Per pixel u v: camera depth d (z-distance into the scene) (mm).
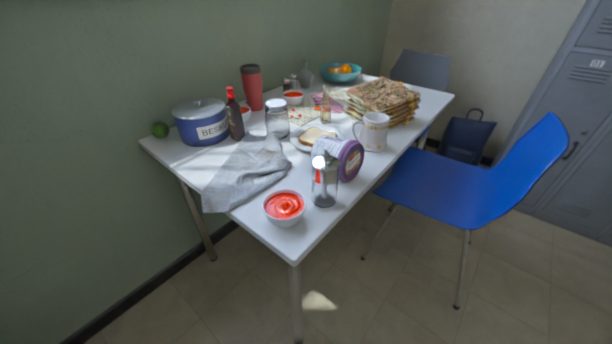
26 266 774
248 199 629
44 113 671
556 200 1436
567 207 1418
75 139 742
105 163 828
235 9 964
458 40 1734
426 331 1051
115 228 939
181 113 783
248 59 1101
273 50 1189
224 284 1212
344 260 1320
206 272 1262
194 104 836
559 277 1247
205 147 824
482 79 1754
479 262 1310
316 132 869
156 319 1085
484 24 1610
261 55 1146
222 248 1376
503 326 1068
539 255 1346
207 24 905
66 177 762
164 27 805
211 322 1076
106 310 1042
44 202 745
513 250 1369
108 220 908
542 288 1202
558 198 1426
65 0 620
